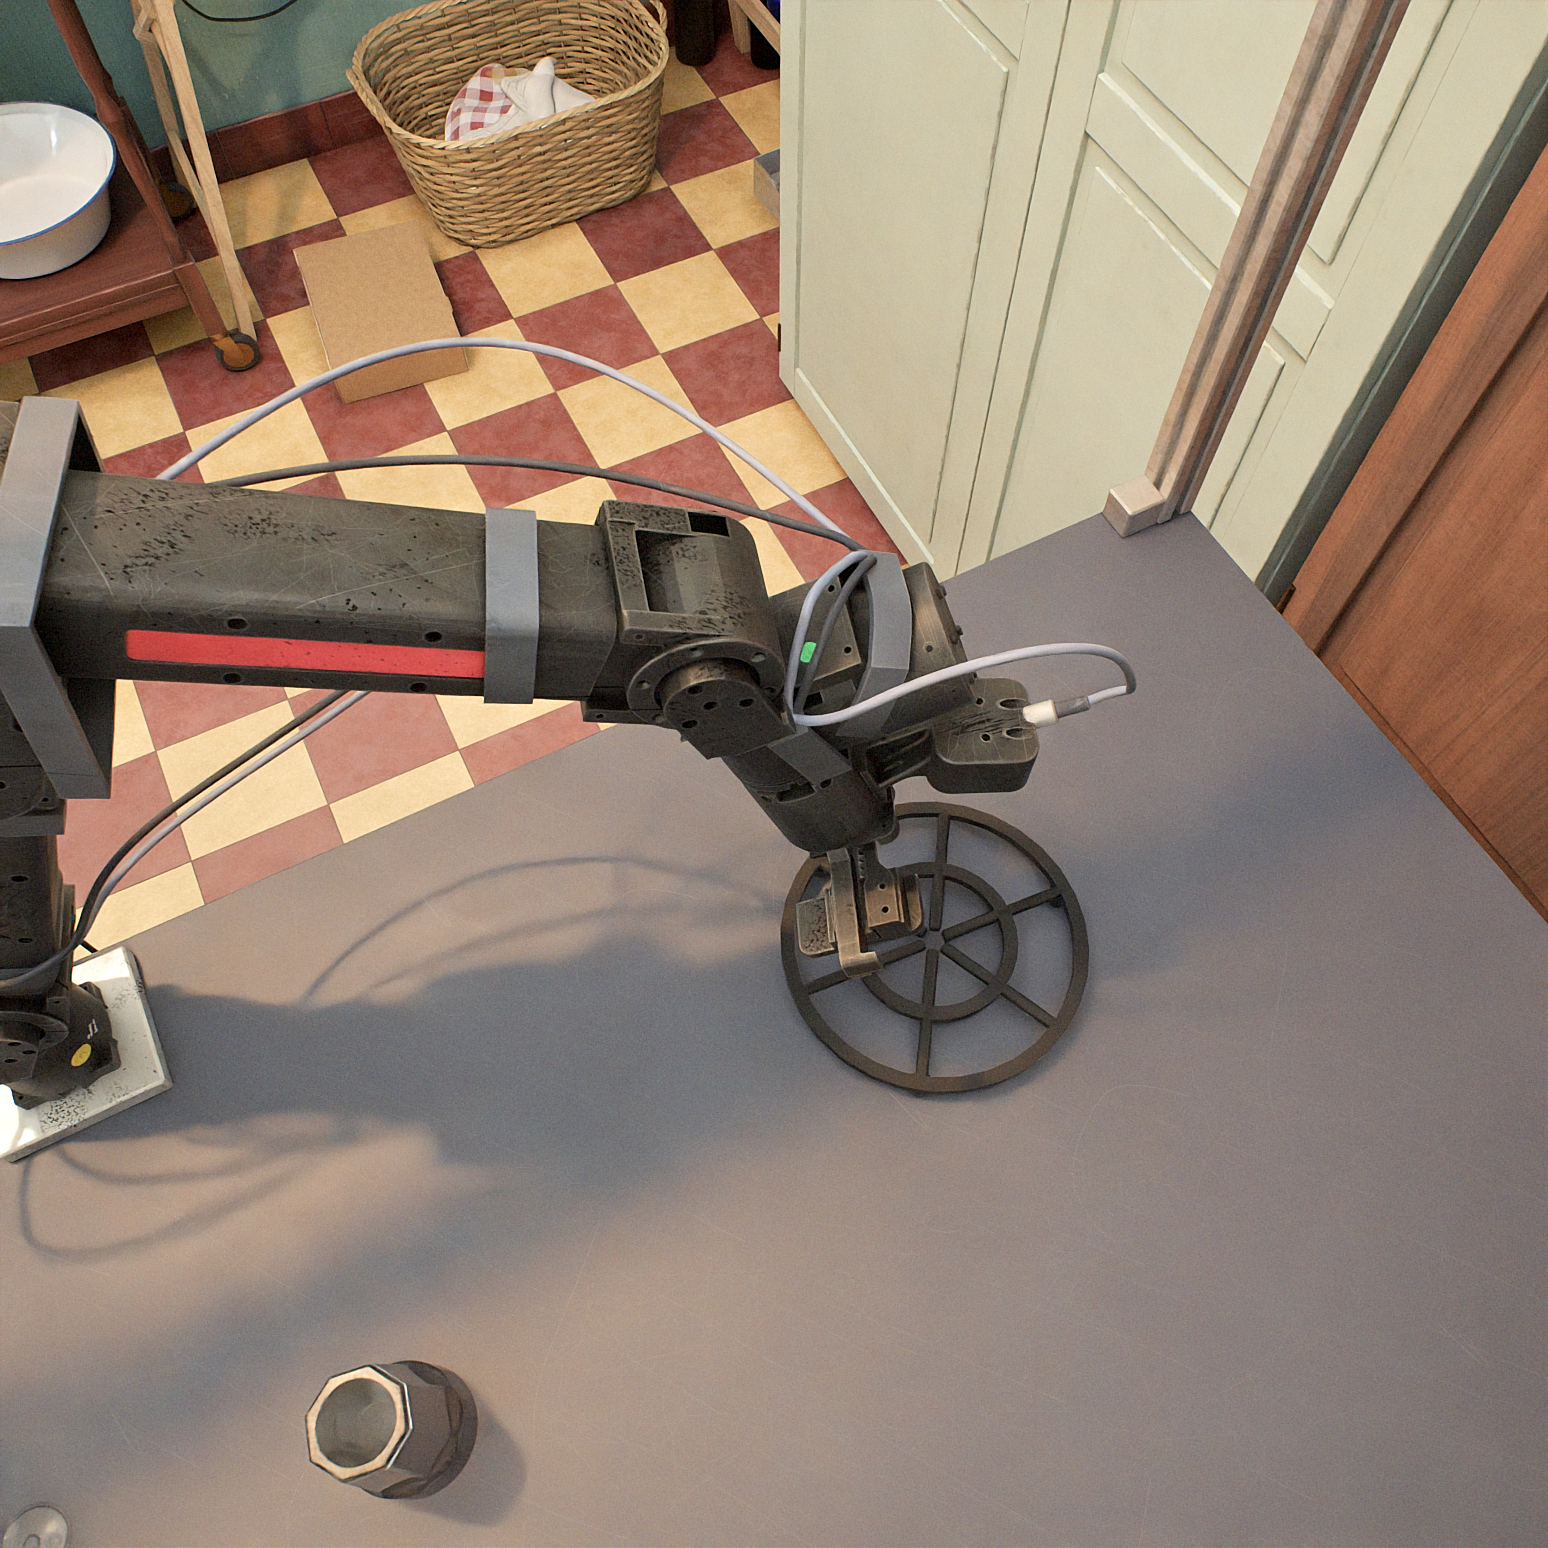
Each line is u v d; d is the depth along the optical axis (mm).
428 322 2196
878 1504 639
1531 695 988
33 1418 657
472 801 822
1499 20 793
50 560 382
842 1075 739
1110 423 1356
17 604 362
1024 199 1328
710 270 2363
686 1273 689
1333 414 1053
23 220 2125
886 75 1484
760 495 2114
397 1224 701
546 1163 716
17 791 433
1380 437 1017
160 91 2234
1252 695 860
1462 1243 696
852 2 1487
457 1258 693
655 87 2277
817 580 524
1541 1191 709
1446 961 772
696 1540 631
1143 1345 673
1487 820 1086
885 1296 684
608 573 461
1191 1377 665
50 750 412
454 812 819
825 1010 757
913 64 1422
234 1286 686
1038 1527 634
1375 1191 709
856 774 582
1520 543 940
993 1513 637
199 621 401
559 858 804
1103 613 891
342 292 2229
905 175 1537
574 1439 652
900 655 505
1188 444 857
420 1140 722
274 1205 706
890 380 1807
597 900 790
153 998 761
